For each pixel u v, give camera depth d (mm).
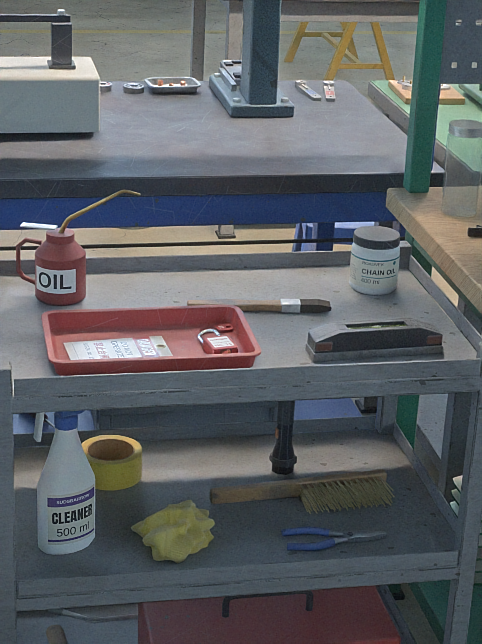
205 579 2131
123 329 2177
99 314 2170
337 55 6792
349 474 2394
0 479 2002
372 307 2308
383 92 3394
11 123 2881
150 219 2780
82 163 2759
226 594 2148
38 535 2179
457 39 2591
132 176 2698
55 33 2899
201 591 2138
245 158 2837
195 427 2549
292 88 3386
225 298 2317
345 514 2334
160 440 2542
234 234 4955
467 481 2158
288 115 3138
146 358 2017
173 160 2803
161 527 2201
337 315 2271
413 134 2632
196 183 2723
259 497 2356
